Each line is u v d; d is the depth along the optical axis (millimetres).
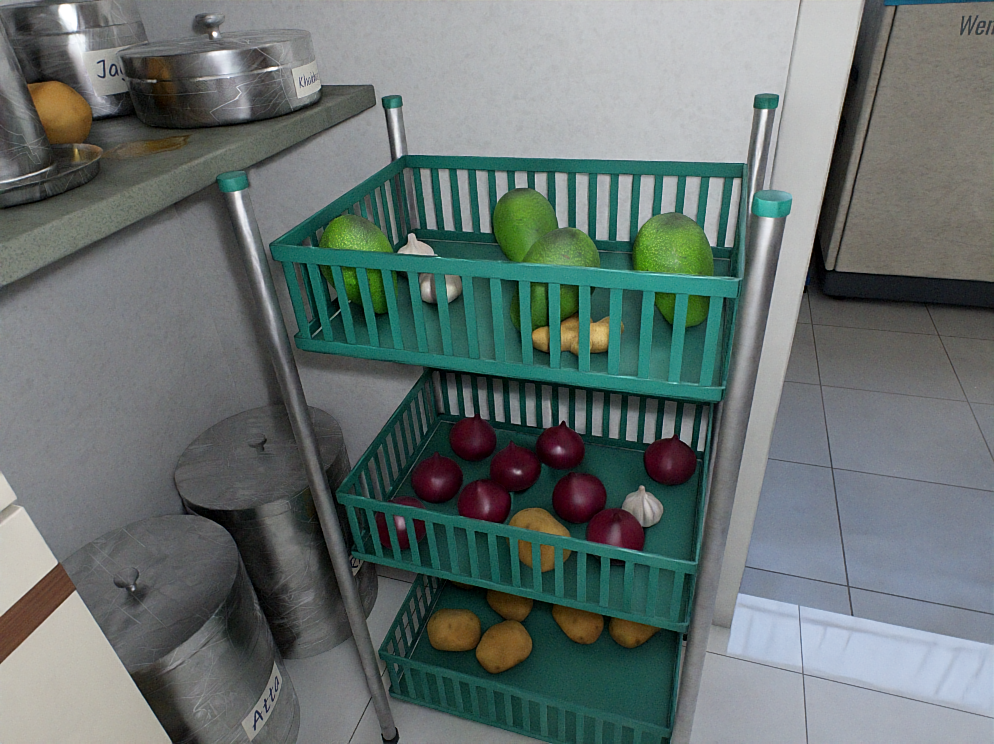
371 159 801
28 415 769
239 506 859
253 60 570
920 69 1515
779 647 1003
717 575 550
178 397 988
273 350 564
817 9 574
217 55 555
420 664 806
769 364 769
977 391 1497
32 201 426
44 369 781
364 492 1154
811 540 1170
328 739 930
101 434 867
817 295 1923
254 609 813
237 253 948
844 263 1799
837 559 1132
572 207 699
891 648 990
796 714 917
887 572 1104
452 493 774
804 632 1021
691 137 675
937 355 1627
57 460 811
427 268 491
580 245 521
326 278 584
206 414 1049
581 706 749
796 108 620
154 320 928
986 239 1661
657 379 484
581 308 470
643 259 551
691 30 624
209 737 765
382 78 742
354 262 509
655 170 651
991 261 1684
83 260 812
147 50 585
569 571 694
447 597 1003
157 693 694
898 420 1430
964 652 977
